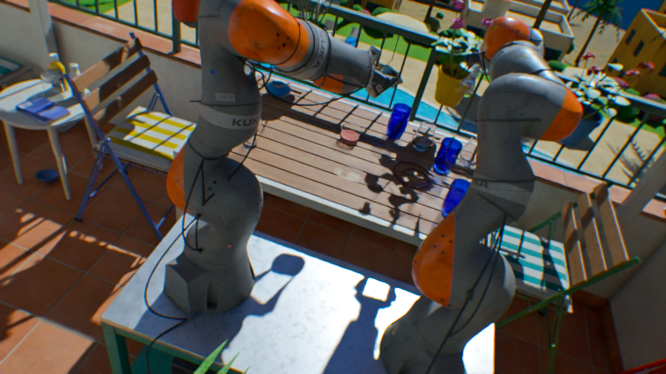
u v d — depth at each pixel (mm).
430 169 1838
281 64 994
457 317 1029
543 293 1793
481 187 1060
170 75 2393
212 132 1038
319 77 1174
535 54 1168
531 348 2178
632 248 2186
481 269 1041
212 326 1293
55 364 1727
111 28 2436
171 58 2327
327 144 1835
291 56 984
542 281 1831
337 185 1658
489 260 1023
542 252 1958
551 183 2113
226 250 1209
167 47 2394
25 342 1767
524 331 2244
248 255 1388
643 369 1666
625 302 2249
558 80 1104
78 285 1987
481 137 1069
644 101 1853
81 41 2435
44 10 2312
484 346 1410
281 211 2552
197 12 2093
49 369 1710
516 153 1034
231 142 1055
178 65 2343
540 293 1789
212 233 1200
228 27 921
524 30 1324
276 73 2274
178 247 1475
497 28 1319
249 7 904
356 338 1349
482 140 1066
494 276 1040
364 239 2507
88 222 2248
